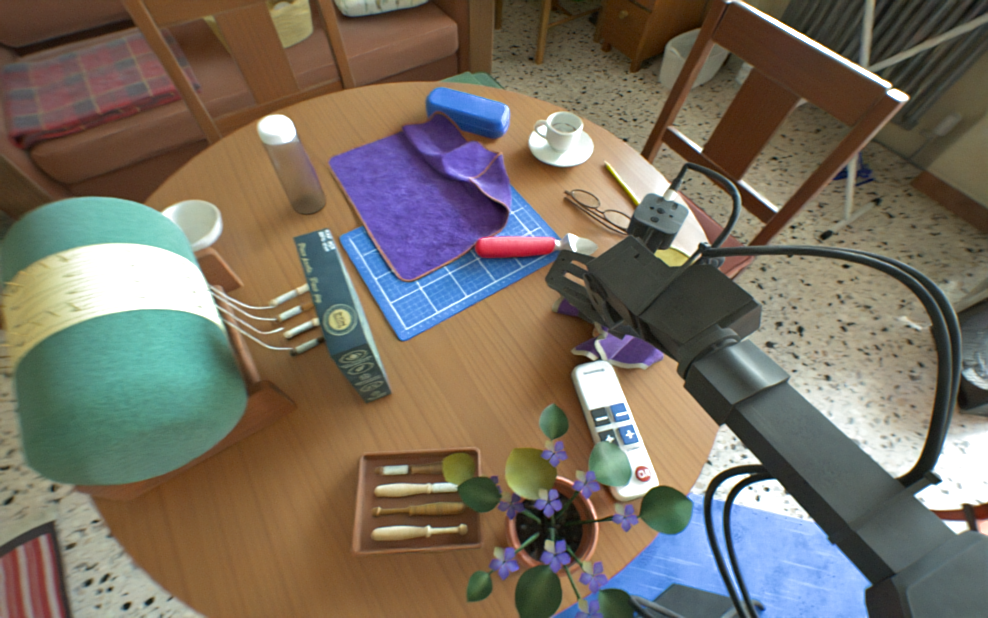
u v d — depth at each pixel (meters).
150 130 1.327
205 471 0.519
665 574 0.554
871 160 1.931
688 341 0.289
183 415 0.392
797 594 0.546
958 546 0.200
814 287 1.581
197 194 0.741
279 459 0.527
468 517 0.496
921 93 1.714
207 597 0.457
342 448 0.535
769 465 0.250
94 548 1.124
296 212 0.725
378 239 0.694
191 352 0.407
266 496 0.506
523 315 0.635
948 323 0.240
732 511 0.592
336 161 0.785
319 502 0.504
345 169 0.774
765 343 1.463
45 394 0.352
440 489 0.501
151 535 0.484
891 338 1.482
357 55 1.515
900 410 1.355
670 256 0.634
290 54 1.486
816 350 1.453
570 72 2.219
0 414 1.291
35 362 0.367
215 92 1.378
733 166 1.034
